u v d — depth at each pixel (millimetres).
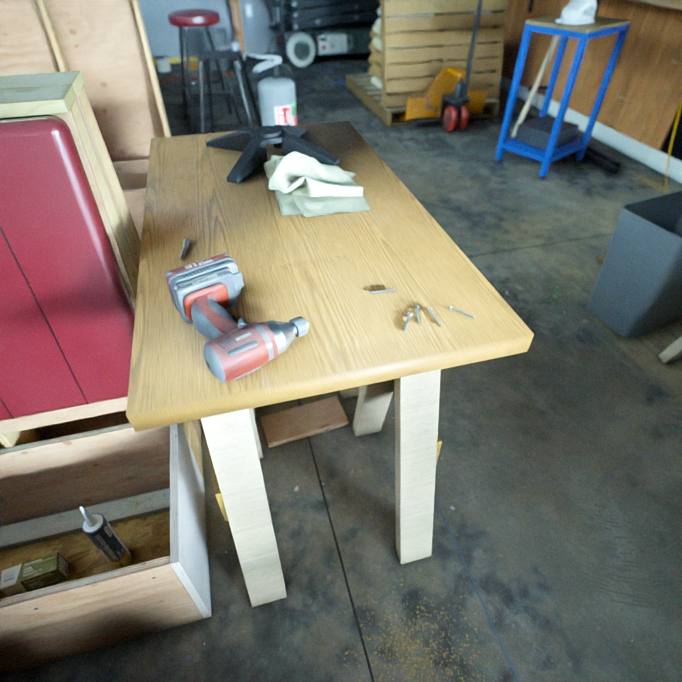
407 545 1209
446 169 3162
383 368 684
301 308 774
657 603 1168
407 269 857
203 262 746
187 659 1083
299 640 1111
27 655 1023
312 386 669
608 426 1572
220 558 1254
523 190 2917
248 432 909
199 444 1477
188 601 1056
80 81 851
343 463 1470
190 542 1062
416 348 701
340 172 1156
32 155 729
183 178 1159
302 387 665
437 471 1447
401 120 3870
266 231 963
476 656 1086
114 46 2200
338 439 1537
